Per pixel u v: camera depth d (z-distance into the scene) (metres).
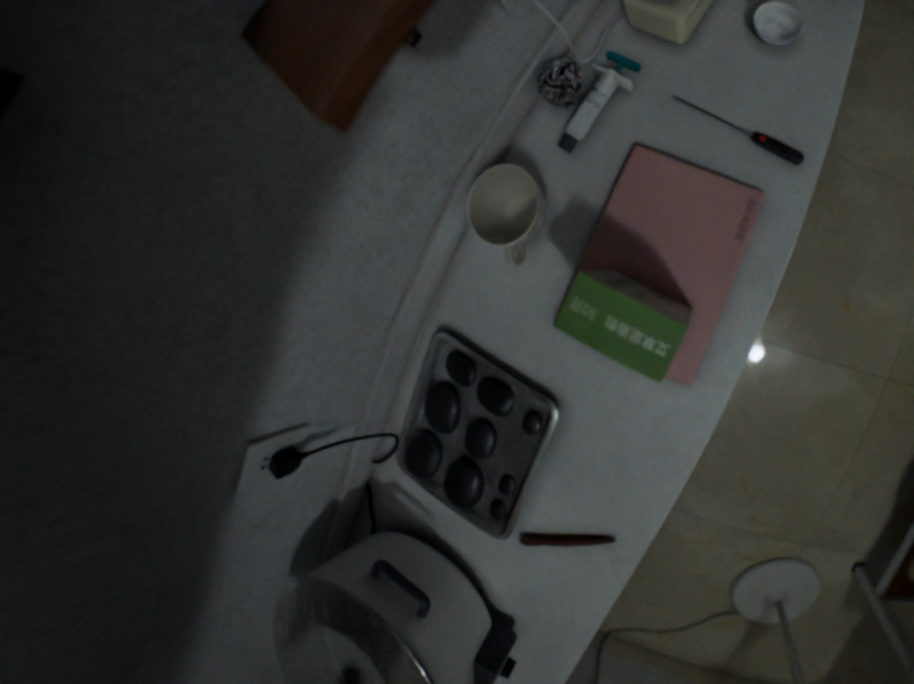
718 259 0.470
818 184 1.384
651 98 0.578
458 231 0.484
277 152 0.197
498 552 0.302
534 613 0.258
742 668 0.586
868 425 1.030
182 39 0.101
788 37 0.604
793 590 0.730
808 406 1.077
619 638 0.653
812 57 0.604
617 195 0.504
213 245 0.144
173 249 0.111
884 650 0.570
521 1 0.466
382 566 0.189
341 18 0.131
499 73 0.485
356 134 0.284
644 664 0.563
